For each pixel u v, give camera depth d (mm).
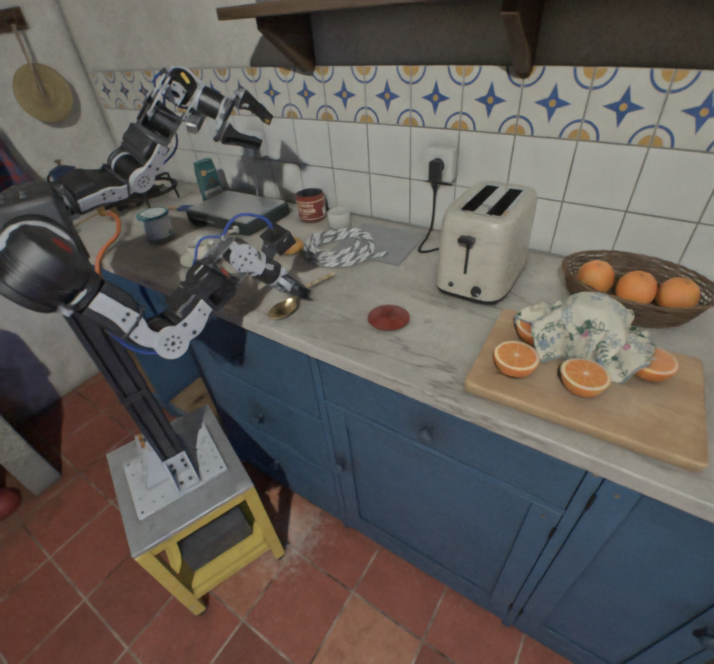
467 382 686
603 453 588
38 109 1543
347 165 1235
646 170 831
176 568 1225
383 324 842
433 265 1039
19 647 1194
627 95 776
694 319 809
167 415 1897
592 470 597
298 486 1457
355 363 776
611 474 581
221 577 1200
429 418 788
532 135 912
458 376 729
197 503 1027
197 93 827
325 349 810
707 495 527
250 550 1248
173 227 1351
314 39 1067
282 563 1351
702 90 713
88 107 1743
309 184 1362
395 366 760
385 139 1117
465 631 1168
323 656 1144
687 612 708
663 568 678
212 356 1203
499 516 864
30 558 1409
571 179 920
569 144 881
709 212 811
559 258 1029
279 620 1221
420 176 1124
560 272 977
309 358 905
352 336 837
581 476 652
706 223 824
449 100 966
